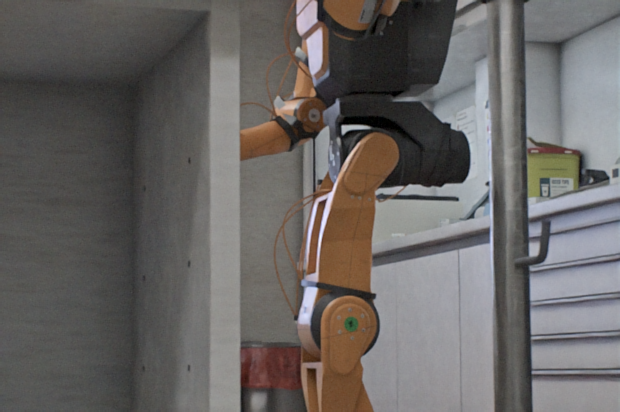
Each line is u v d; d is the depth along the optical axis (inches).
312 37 121.78
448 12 120.01
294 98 130.08
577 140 206.10
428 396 194.86
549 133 210.24
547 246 46.56
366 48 117.62
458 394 185.39
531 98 209.98
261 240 247.92
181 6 34.52
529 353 48.32
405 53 118.42
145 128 41.96
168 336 38.28
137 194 42.87
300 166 251.20
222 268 34.18
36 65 40.74
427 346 195.63
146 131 41.81
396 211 232.28
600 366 150.81
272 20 252.37
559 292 159.88
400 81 118.84
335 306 115.56
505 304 48.28
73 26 36.19
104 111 43.49
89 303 42.80
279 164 250.16
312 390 119.87
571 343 156.95
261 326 246.44
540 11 193.04
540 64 210.92
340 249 117.80
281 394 229.85
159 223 39.75
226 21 34.80
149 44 38.21
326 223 117.09
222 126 34.52
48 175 42.83
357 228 117.88
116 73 41.88
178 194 37.56
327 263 117.44
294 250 249.40
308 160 250.05
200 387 34.72
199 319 34.99
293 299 248.50
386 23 117.83
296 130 127.25
